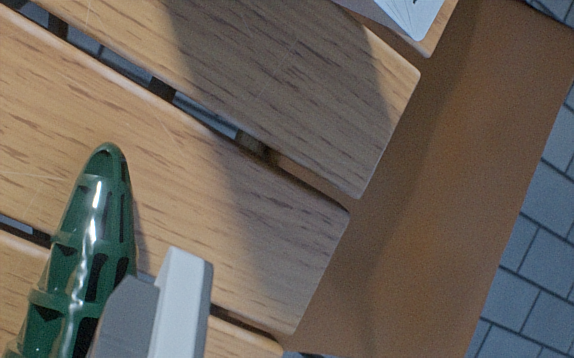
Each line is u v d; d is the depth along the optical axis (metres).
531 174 0.797
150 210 0.328
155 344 0.100
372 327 0.750
